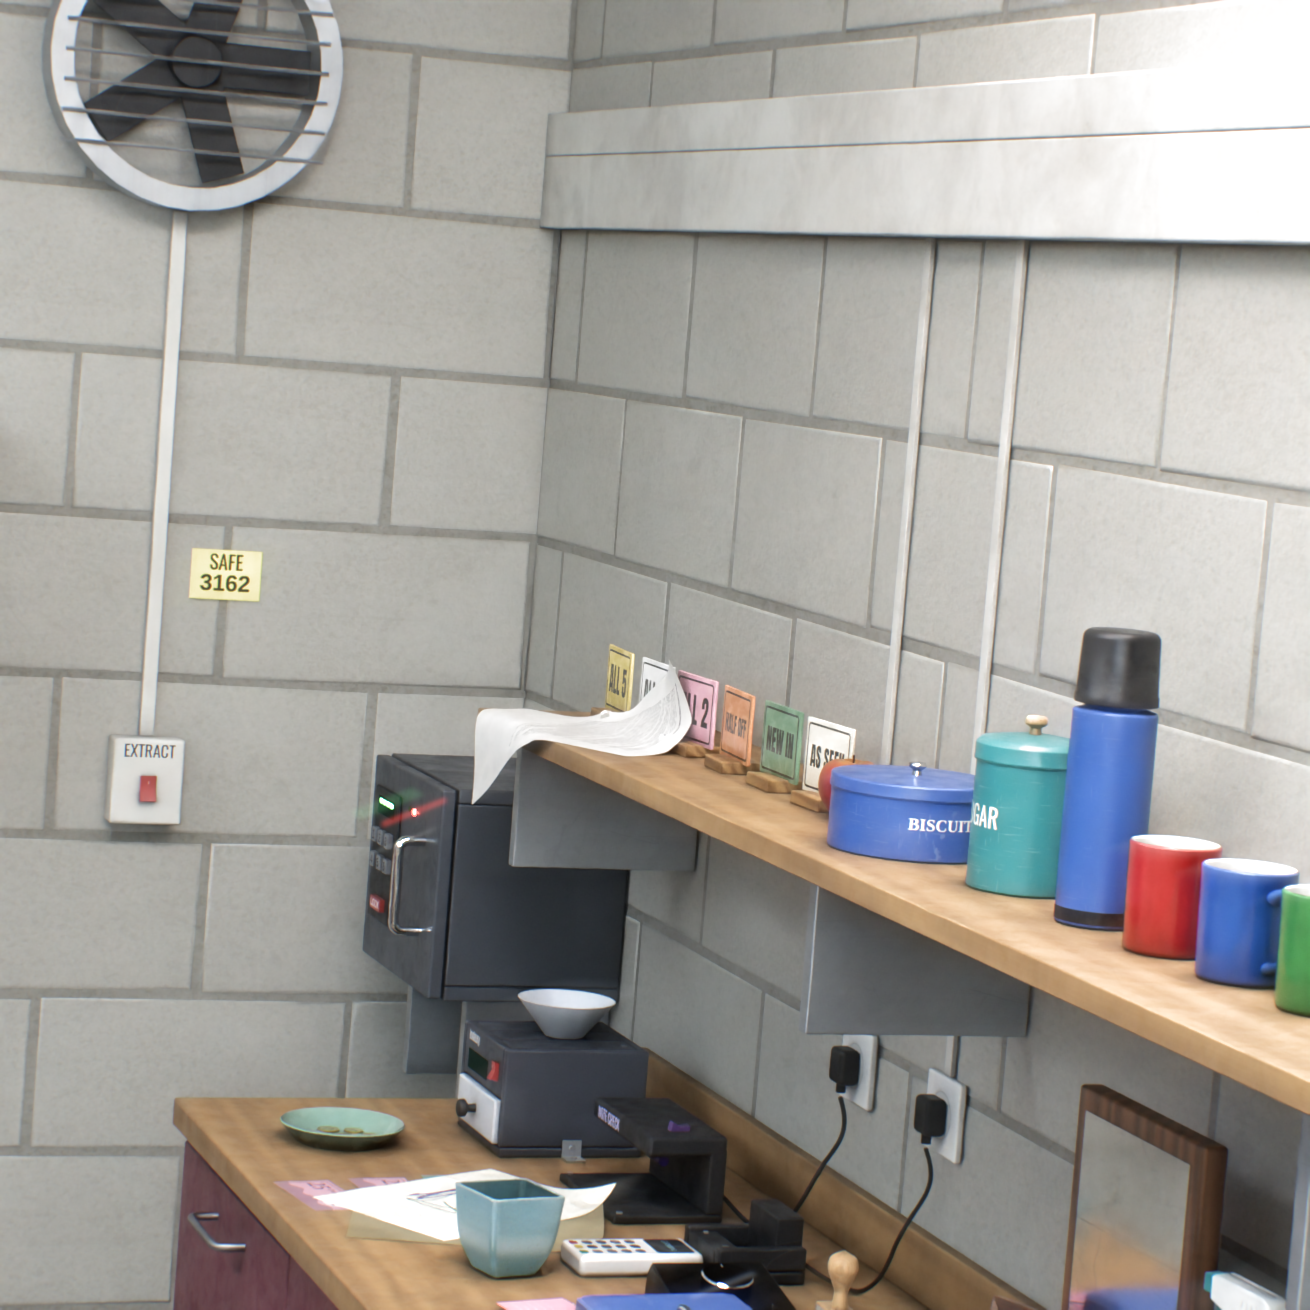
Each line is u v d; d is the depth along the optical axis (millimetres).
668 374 4900
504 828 4891
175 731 5266
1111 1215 3302
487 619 5395
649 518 4944
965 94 3962
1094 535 3697
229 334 5225
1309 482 3302
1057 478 3781
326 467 5291
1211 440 3476
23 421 5145
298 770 5331
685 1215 4225
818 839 3760
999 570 3896
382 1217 4142
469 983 4901
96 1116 5295
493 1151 4494
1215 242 3438
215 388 5226
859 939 3715
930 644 4066
